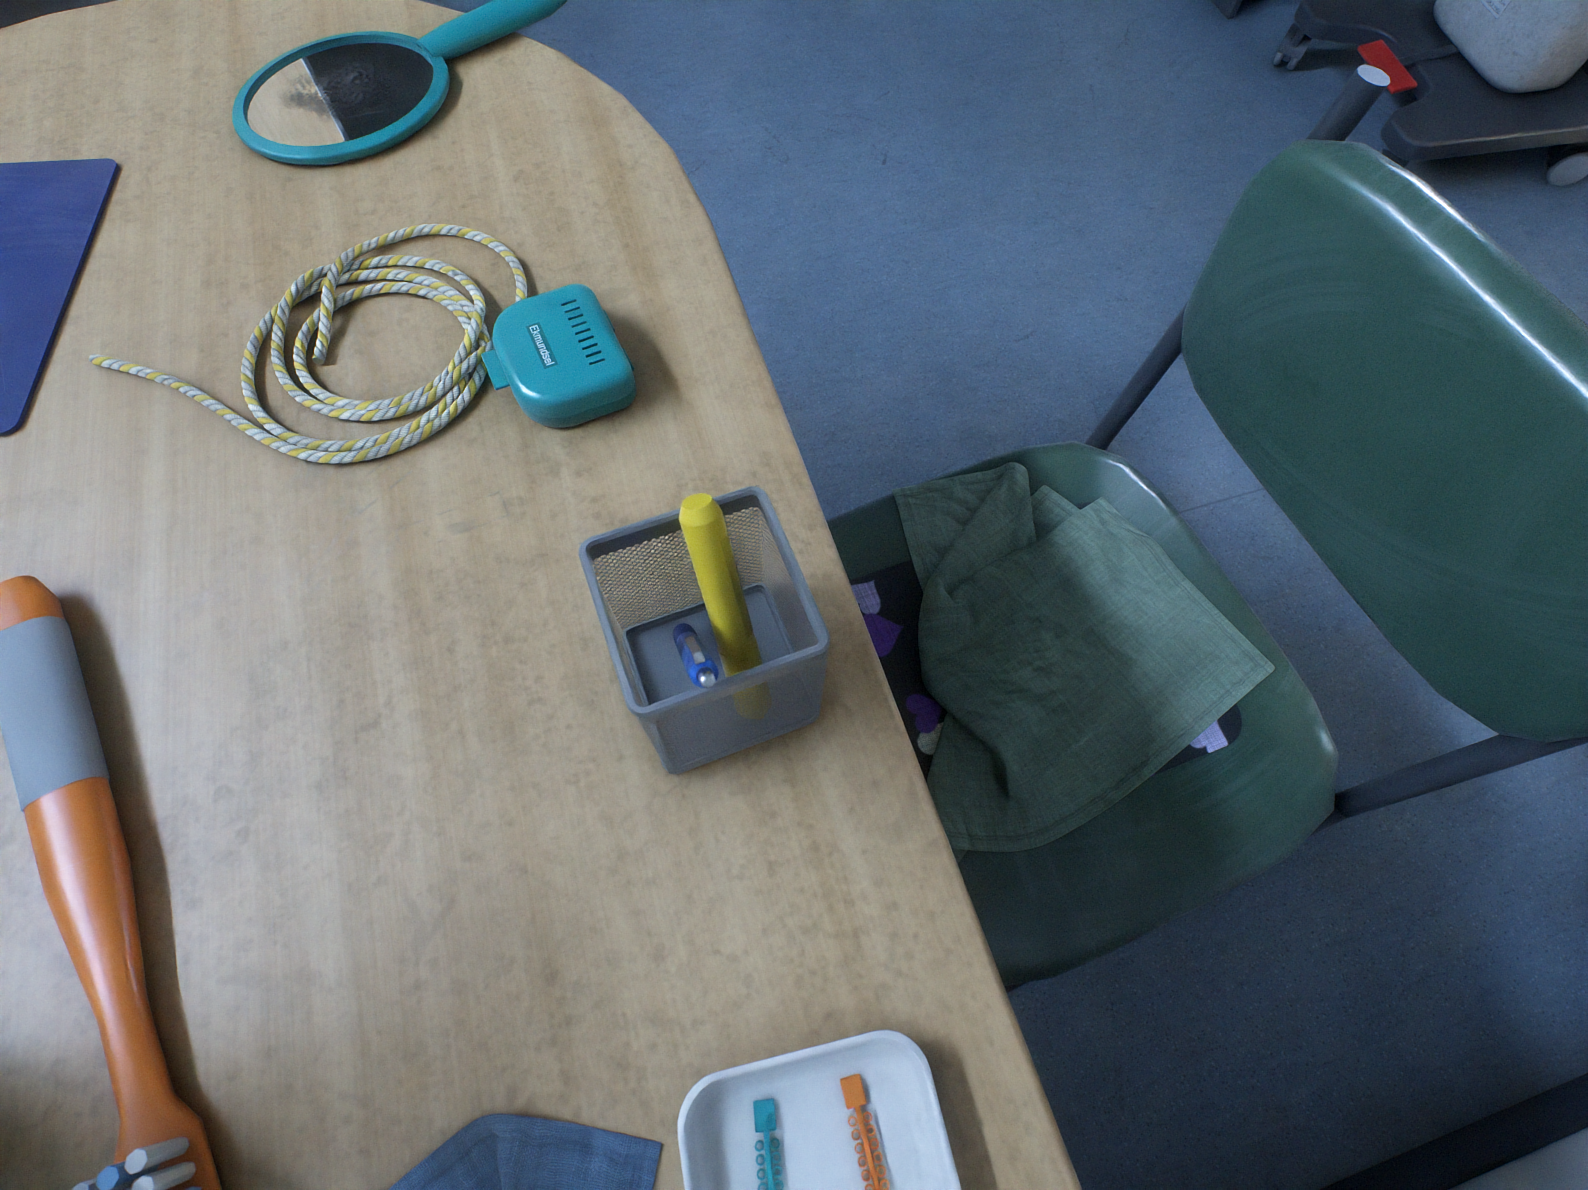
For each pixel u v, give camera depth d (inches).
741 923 13.70
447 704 15.23
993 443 54.00
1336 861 42.91
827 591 16.39
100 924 12.92
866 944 13.60
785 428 18.12
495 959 13.39
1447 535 19.95
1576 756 45.62
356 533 16.74
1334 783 25.47
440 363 18.69
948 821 23.76
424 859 14.04
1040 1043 39.00
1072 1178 12.30
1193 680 26.33
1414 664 22.80
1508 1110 37.89
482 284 19.75
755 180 64.43
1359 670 47.58
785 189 64.06
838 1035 13.02
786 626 15.17
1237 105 69.66
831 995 13.26
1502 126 60.28
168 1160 11.77
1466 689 21.40
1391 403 19.87
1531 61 59.39
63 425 17.74
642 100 68.35
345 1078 12.63
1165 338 27.36
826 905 13.85
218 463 17.40
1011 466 29.07
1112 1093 38.17
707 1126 12.32
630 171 21.58
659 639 15.71
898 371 56.45
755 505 13.22
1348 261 19.33
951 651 26.18
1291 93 70.52
